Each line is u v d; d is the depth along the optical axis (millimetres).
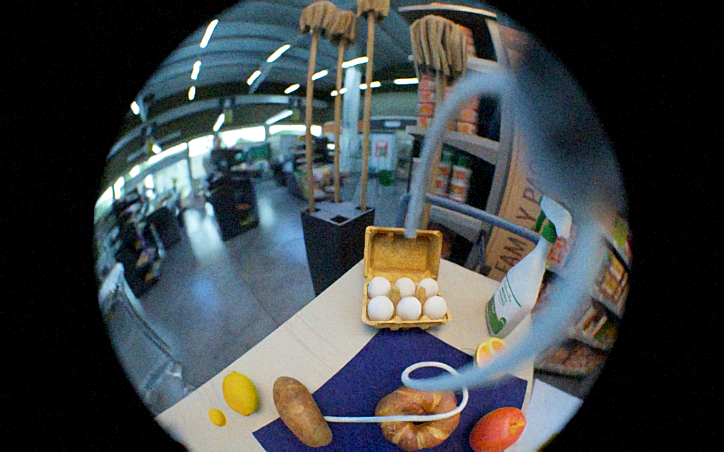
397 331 263
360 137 6343
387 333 259
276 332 246
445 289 353
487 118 855
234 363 174
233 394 103
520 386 120
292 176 3647
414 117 6925
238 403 98
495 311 242
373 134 5959
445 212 678
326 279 842
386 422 120
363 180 699
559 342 428
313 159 2976
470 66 290
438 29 121
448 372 188
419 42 186
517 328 231
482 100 585
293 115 3541
